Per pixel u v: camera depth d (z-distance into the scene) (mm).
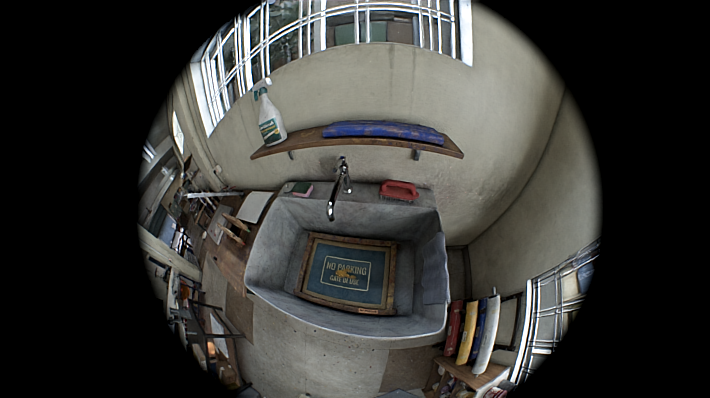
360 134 273
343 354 544
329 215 363
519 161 279
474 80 137
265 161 518
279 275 519
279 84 209
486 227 801
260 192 658
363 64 196
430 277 408
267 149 307
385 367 426
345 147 462
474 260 918
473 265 910
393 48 133
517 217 447
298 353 444
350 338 684
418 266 578
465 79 153
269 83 145
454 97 230
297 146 292
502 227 614
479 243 902
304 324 724
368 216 578
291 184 588
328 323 278
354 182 610
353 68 209
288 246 639
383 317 441
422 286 470
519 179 354
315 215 626
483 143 322
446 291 289
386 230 653
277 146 304
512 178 376
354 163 522
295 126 379
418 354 501
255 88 131
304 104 308
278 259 537
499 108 166
